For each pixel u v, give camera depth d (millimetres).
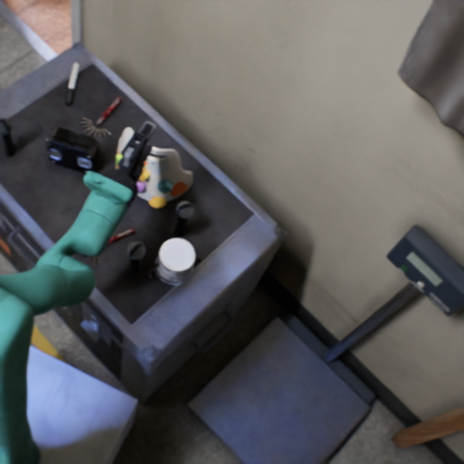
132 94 1543
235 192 1468
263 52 1340
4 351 681
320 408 1832
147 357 1255
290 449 1758
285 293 1965
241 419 1774
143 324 1282
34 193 1371
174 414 1804
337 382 1879
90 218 1053
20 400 832
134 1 1577
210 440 1788
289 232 1728
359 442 1865
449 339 1477
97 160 1440
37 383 1353
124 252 1348
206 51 1489
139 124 1508
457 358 1498
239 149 1654
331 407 1839
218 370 1892
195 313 1315
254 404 1801
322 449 1774
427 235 1273
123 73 1863
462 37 841
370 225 1441
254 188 1721
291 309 2003
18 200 1355
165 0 1477
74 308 1506
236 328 1966
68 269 1004
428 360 1602
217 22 1388
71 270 1004
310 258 1731
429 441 1865
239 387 1817
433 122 1110
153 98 1823
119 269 1328
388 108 1174
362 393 1894
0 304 692
